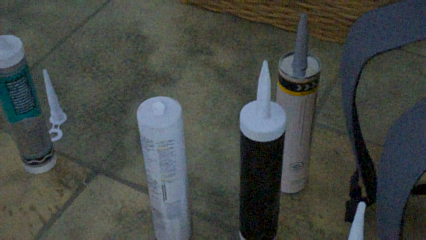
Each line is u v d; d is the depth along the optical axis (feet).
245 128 2.214
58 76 3.510
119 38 3.741
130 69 3.538
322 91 3.374
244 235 2.664
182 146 2.325
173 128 2.216
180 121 2.235
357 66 1.847
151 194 2.497
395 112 3.250
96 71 3.533
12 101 2.674
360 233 1.570
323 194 2.882
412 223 2.759
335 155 3.049
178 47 3.668
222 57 3.595
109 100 3.362
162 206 2.507
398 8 1.803
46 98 3.384
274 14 3.712
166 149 2.270
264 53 3.611
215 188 2.922
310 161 3.025
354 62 1.860
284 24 3.739
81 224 2.794
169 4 3.978
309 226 2.760
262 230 2.592
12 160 3.074
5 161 3.070
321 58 3.568
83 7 3.977
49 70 3.548
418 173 1.456
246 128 2.208
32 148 2.887
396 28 1.755
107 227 2.780
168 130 2.208
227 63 3.556
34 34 3.789
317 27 3.632
